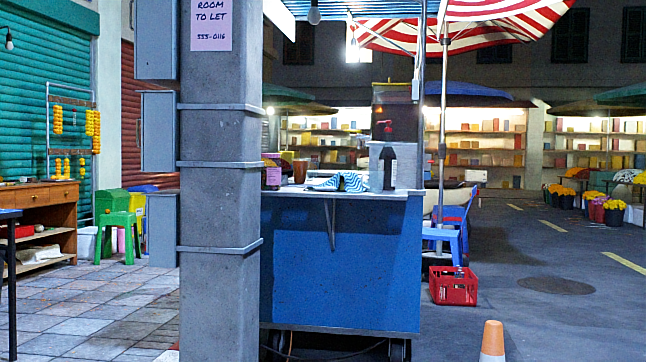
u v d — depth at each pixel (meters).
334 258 2.481
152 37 1.840
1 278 3.559
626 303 3.927
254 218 2.002
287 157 10.826
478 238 6.876
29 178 4.482
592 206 9.118
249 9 1.870
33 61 5.291
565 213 10.140
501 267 5.112
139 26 1.846
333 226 2.455
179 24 1.880
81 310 3.514
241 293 1.886
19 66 5.103
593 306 3.831
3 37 4.894
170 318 3.386
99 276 4.457
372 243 2.449
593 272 4.968
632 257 5.759
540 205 11.709
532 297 4.045
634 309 3.775
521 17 4.493
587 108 10.524
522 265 5.225
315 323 2.511
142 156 1.879
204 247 1.886
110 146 6.564
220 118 1.858
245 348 1.934
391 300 2.449
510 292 4.181
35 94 5.329
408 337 2.445
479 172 5.955
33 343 2.907
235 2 1.828
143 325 3.243
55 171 5.104
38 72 5.362
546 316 3.570
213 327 1.902
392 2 3.440
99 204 6.005
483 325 3.355
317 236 2.488
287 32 3.630
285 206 2.505
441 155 4.906
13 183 4.163
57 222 4.892
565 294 4.141
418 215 2.410
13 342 2.650
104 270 4.681
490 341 1.915
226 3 1.830
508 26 5.306
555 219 9.133
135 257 5.268
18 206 4.110
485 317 3.522
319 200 2.478
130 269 4.738
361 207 2.449
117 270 4.690
